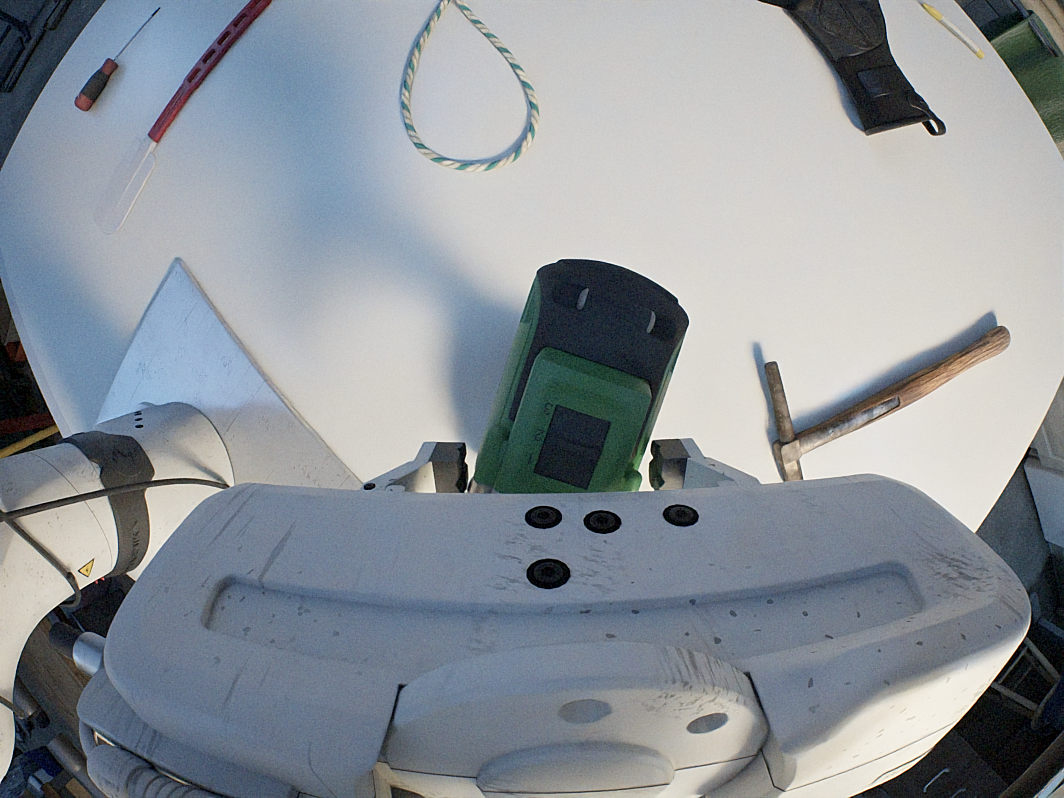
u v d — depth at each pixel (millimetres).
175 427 323
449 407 361
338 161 343
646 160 338
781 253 342
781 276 344
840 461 358
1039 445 925
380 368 360
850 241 338
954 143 320
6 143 1061
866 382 350
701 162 337
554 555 86
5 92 1021
